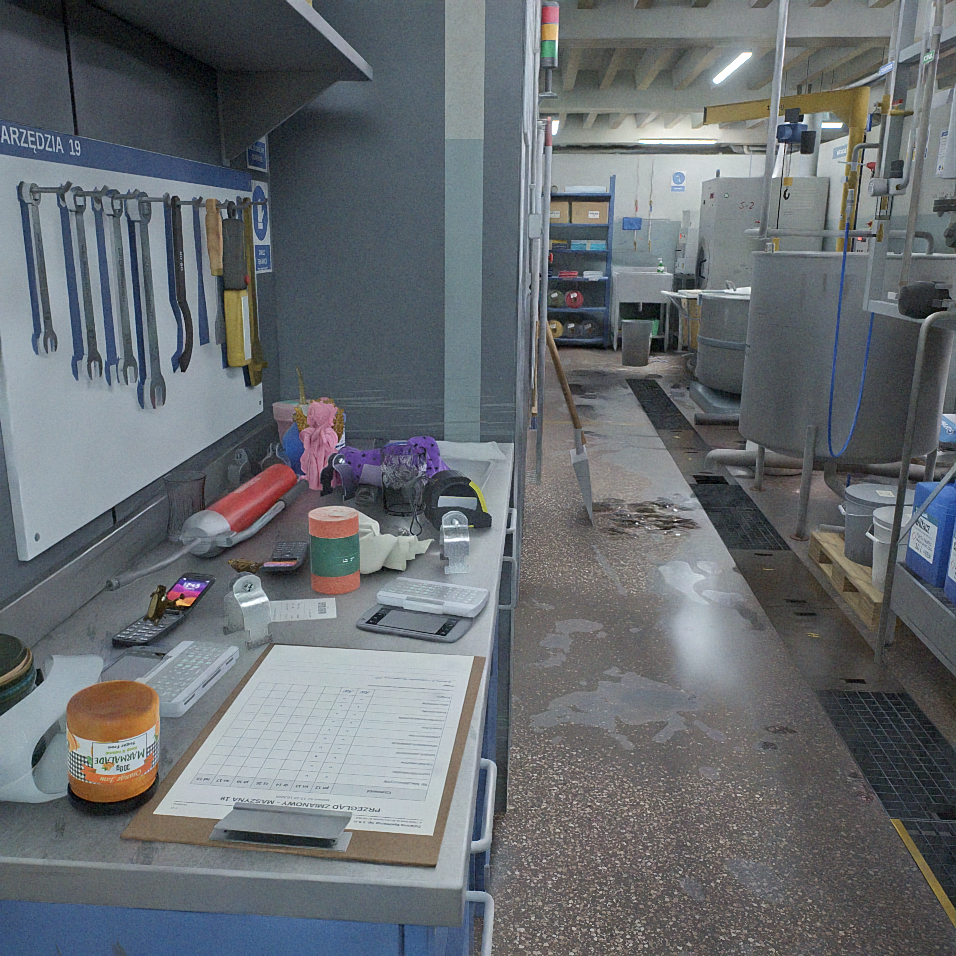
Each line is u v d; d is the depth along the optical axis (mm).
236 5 1060
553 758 2358
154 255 1236
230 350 1510
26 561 964
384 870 617
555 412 6972
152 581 1122
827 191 8891
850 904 1852
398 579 1090
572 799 2188
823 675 2821
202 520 1180
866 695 2726
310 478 1517
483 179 1766
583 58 10738
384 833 650
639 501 4653
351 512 1096
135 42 1187
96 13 1081
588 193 10388
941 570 2708
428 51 1713
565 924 1790
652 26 7402
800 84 10906
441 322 1845
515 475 2033
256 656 927
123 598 1070
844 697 2732
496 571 1167
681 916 1815
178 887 619
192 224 1368
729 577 3625
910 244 3117
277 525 1342
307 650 933
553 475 5140
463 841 647
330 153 1774
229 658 886
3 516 919
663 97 11485
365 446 1846
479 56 1709
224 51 1330
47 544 982
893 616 2995
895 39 3305
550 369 9207
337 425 1544
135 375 1136
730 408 6571
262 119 1506
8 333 899
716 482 5173
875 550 3213
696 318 8500
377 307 1846
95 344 1042
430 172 1770
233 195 1548
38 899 631
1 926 654
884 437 3929
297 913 618
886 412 3900
